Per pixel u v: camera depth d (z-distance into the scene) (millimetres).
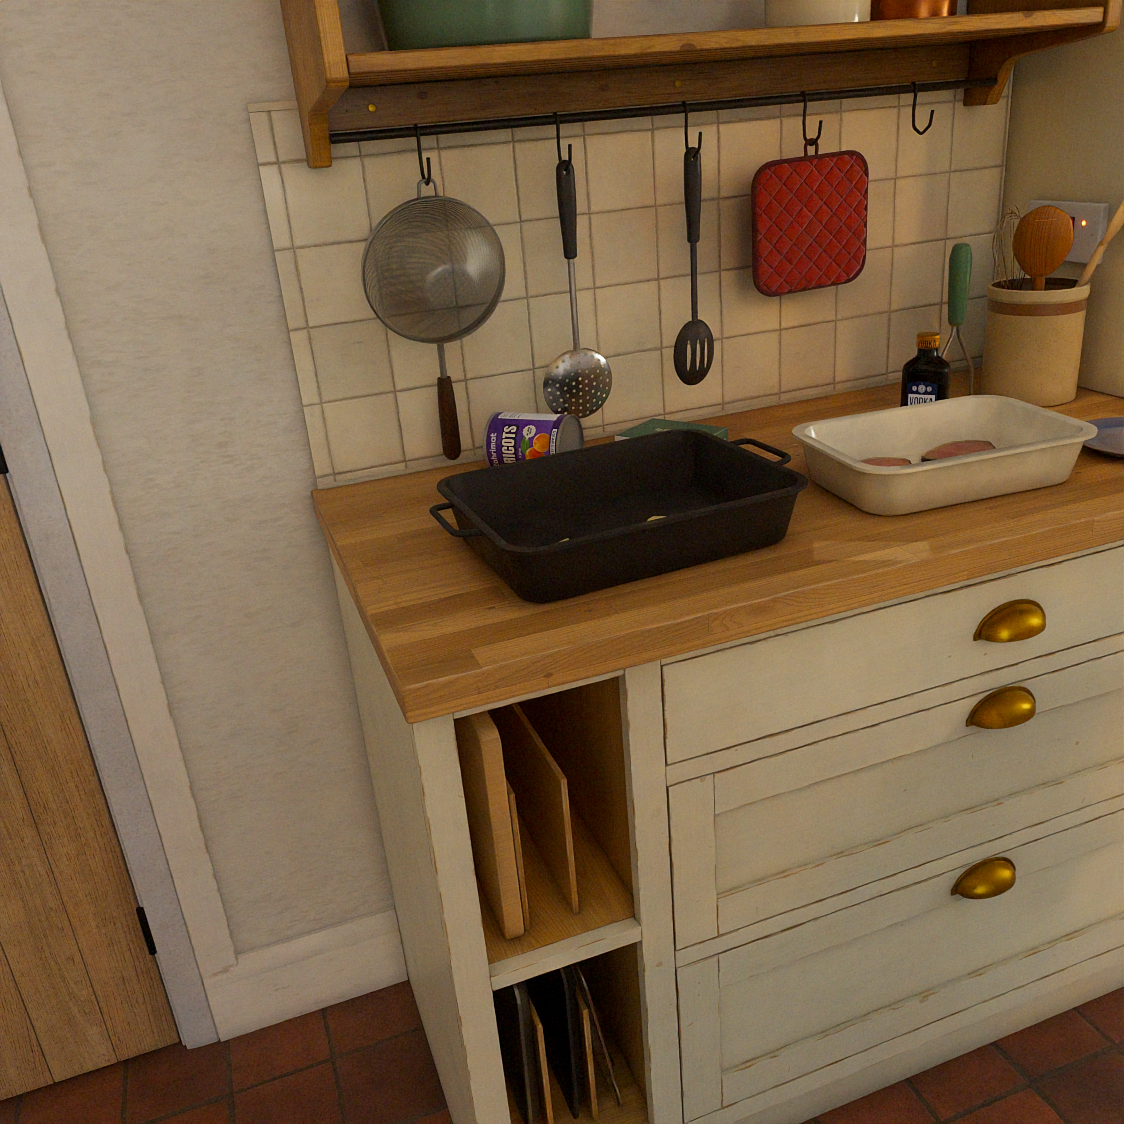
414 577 1129
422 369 1435
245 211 1295
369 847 1690
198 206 1275
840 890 1262
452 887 1052
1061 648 1249
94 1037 1635
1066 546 1135
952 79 1566
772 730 1131
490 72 1234
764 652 1088
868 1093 1513
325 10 1012
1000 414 1355
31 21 1152
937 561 1076
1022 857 1365
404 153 1328
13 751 1431
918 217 1629
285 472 1427
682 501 1271
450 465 1493
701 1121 1322
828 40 1207
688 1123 1315
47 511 1323
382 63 1049
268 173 1281
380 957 1753
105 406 1317
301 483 1440
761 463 1183
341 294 1362
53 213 1223
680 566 1085
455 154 1351
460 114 1327
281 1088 1605
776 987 1294
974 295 1719
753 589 1033
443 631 1002
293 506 1448
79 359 1287
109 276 1267
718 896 1197
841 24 1206
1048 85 1543
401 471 1474
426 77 1216
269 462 1414
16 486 1303
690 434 1316
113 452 1339
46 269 1230
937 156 1603
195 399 1352
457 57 1072
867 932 1307
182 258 1288
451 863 1041
